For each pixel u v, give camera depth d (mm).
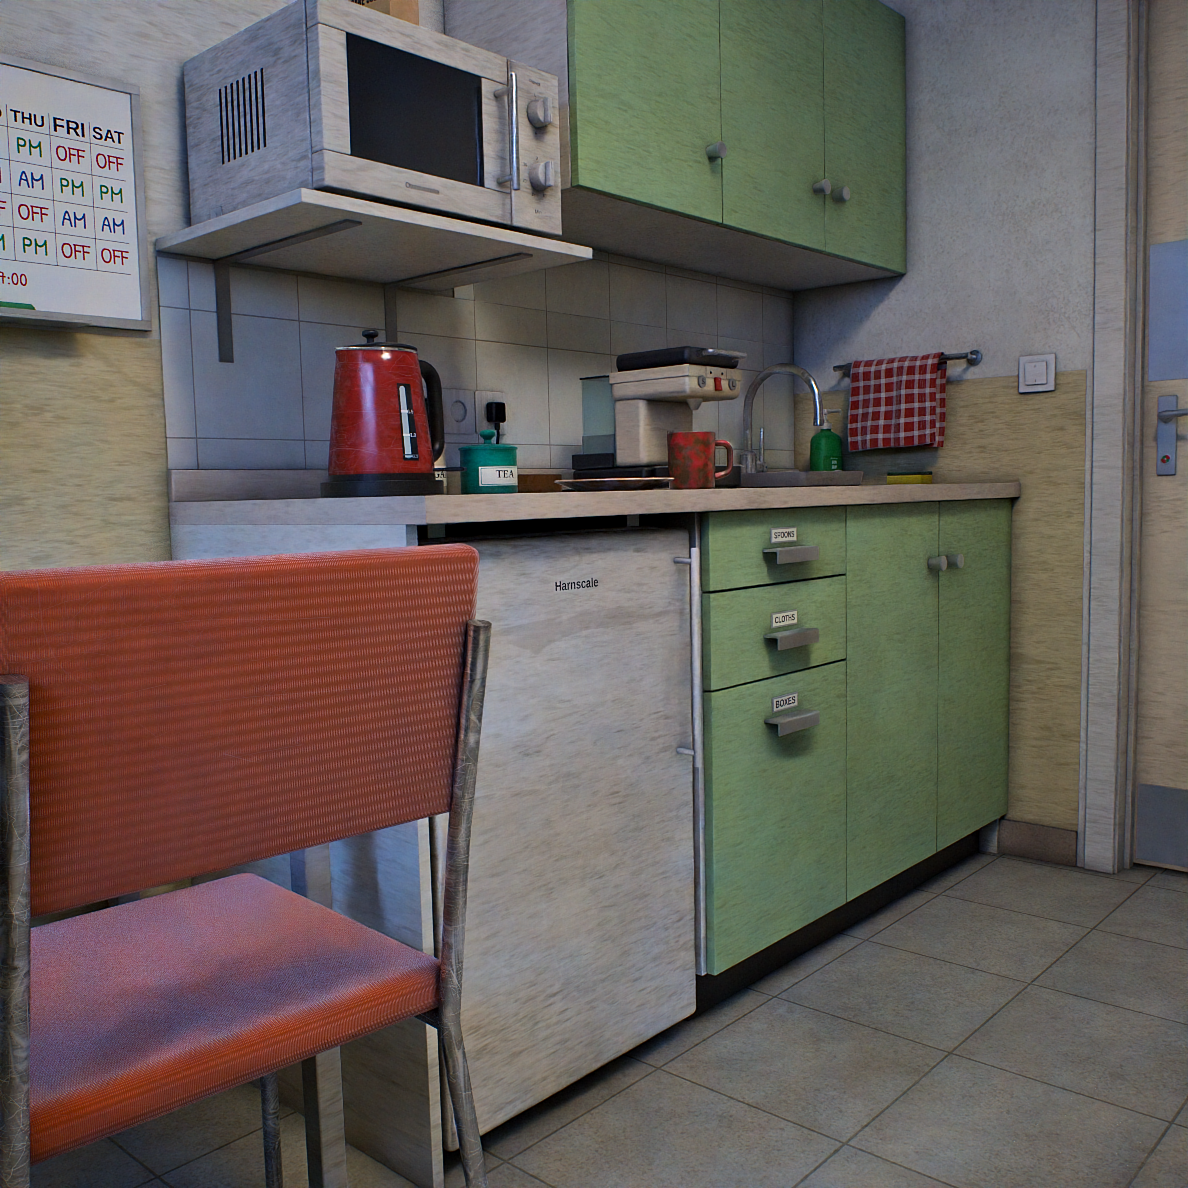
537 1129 1618
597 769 1664
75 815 783
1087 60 2494
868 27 2631
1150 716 2607
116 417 1702
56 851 779
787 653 1995
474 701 992
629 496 1629
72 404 1652
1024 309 2639
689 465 1891
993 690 2668
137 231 1698
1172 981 2037
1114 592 2549
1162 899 2440
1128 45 2435
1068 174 2544
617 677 1687
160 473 1758
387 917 1479
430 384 1771
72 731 769
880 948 2226
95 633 766
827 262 2652
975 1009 1953
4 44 1556
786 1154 1540
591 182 1962
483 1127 1526
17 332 1589
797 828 2049
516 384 2306
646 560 1724
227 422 1835
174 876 846
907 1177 1479
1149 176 2505
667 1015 1818
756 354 2929
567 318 2406
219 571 820
